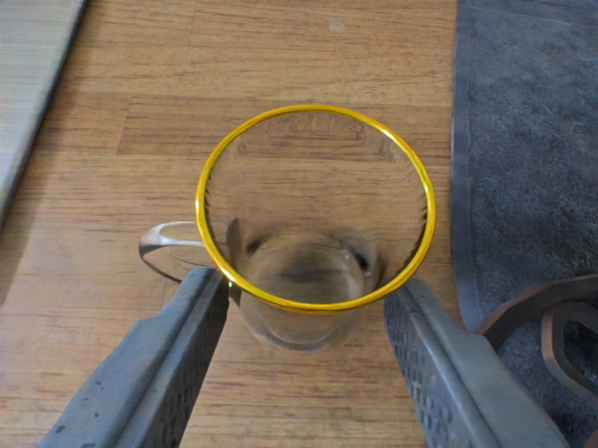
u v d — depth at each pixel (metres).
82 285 0.184
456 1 0.280
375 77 0.246
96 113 0.227
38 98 0.220
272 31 0.261
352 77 0.245
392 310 0.118
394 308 0.115
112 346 0.172
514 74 0.245
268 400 0.165
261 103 0.234
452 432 0.072
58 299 0.181
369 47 0.257
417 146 0.224
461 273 0.186
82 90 0.234
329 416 0.163
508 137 0.223
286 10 0.270
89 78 0.238
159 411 0.067
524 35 0.260
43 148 0.216
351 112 0.119
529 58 0.251
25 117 0.214
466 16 0.267
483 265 0.187
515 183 0.210
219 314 0.115
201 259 0.191
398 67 0.250
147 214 0.200
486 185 0.209
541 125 0.228
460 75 0.243
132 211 0.201
